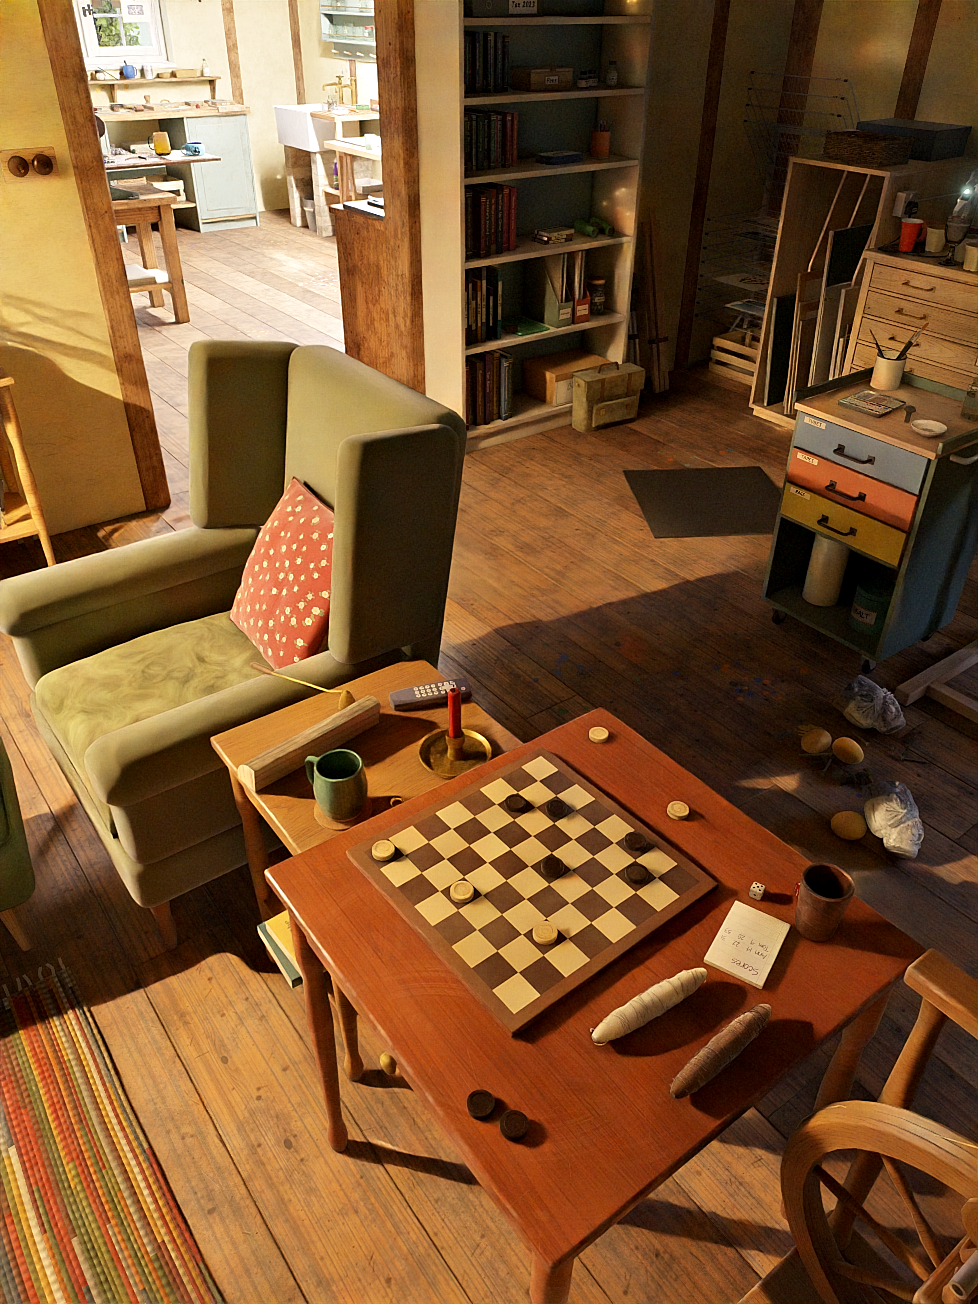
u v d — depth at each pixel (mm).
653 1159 996
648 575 3373
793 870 1324
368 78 7429
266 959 2031
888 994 1253
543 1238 932
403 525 1815
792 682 2863
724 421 4576
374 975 1176
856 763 2542
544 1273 980
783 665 2935
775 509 3791
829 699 2797
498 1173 982
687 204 4693
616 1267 1551
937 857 2292
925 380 2791
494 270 3940
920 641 3051
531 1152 1000
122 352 3399
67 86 2937
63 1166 1664
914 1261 1007
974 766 2562
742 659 2958
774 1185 1660
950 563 2780
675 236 4743
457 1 3261
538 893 1270
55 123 2976
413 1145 1710
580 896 1266
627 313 4391
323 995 1445
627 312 4388
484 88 3608
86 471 3533
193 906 2146
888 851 2270
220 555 2346
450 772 1620
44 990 1953
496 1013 1121
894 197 3784
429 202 3768
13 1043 1855
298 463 2270
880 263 3748
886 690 2702
